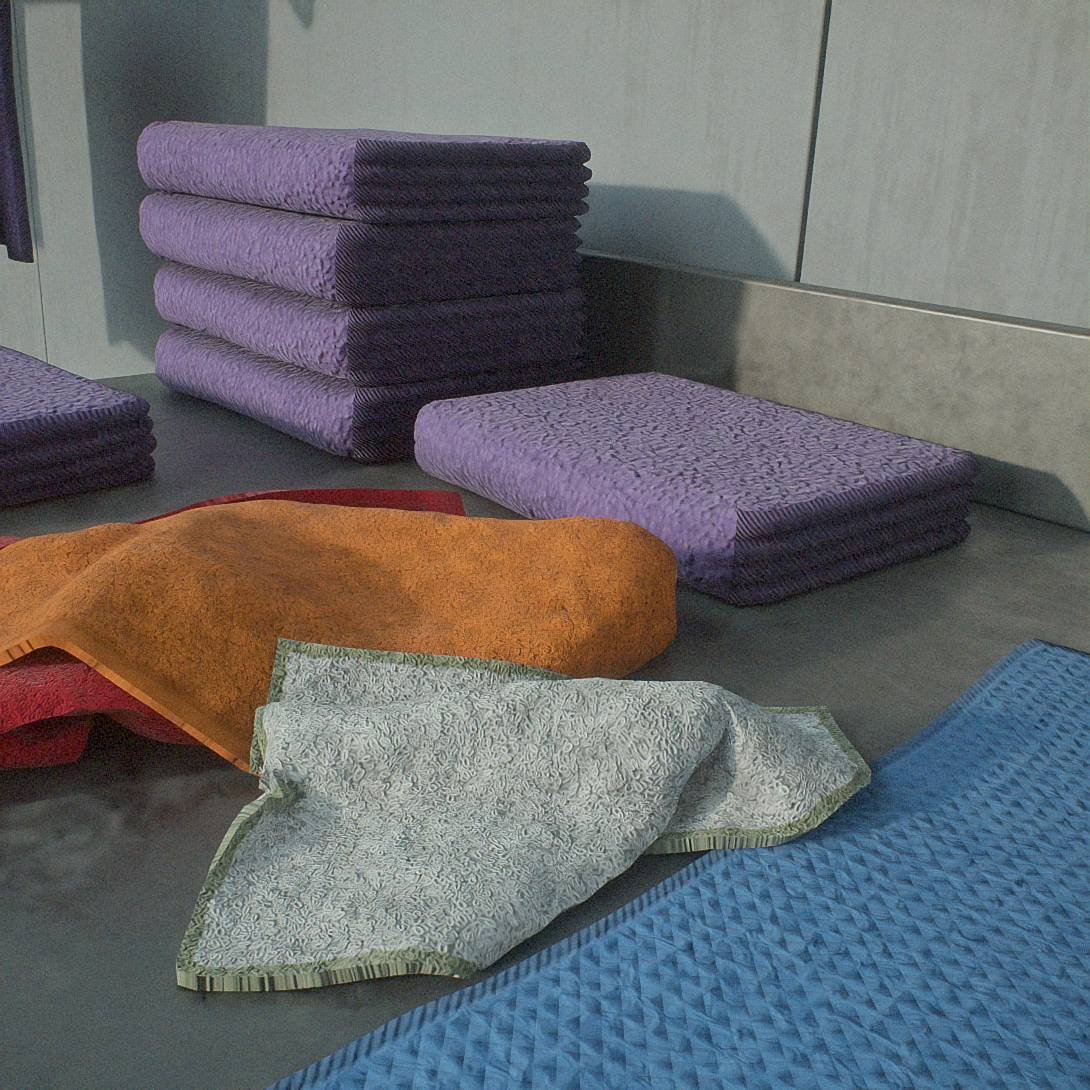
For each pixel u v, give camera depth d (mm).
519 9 901
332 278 639
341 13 1067
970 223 671
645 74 823
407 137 685
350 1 1054
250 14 1178
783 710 408
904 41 679
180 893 309
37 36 1568
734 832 332
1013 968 291
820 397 726
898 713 421
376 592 427
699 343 788
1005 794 367
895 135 694
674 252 835
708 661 455
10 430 573
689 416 647
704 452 574
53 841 328
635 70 829
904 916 308
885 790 365
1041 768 383
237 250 690
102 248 1544
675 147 816
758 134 764
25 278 1767
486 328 705
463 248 686
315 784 333
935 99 672
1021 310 659
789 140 748
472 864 305
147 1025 265
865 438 610
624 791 330
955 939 300
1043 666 453
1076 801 366
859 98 707
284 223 670
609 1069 254
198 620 371
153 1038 261
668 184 827
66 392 628
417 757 335
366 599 422
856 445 598
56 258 1665
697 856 334
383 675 375
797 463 562
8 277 1819
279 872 311
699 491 518
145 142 756
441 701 343
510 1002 269
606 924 298
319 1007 272
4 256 1815
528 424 612
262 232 674
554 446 581
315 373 705
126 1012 268
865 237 721
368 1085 246
